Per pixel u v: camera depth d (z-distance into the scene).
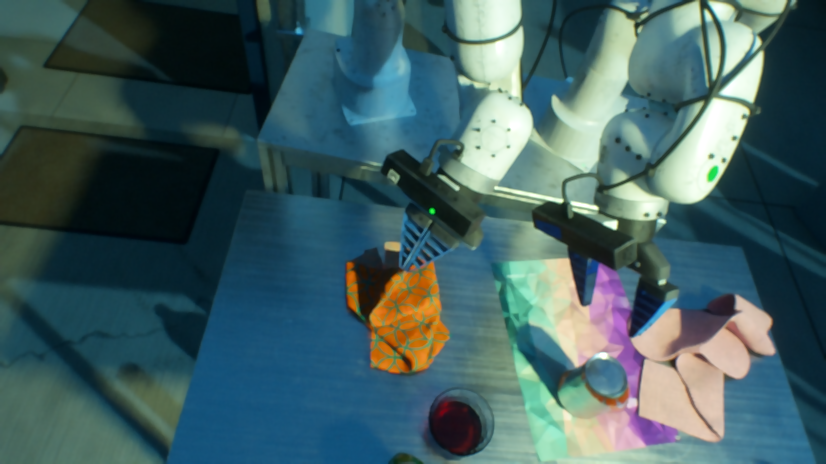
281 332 0.738
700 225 2.087
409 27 2.533
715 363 0.782
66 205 1.737
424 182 0.567
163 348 1.530
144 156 1.891
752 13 0.613
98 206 1.752
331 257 0.816
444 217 0.566
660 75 0.518
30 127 1.896
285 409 0.682
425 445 0.681
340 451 0.663
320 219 0.851
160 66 2.150
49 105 1.967
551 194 0.913
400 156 0.588
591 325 0.812
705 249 0.929
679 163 0.495
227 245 1.745
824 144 2.482
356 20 0.832
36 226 1.684
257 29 1.592
